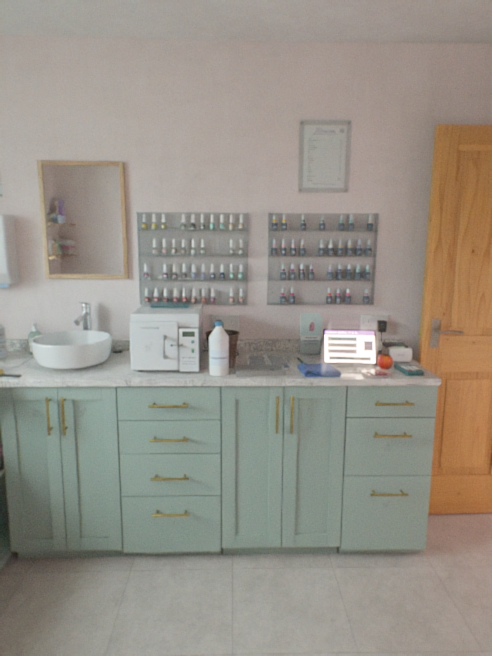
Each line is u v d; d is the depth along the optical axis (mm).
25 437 2170
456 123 2491
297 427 2198
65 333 2469
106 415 2154
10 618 1973
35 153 2460
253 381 2130
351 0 1981
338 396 2169
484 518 2673
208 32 2298
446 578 2209
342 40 2386
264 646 1841
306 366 2241
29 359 2440
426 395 2179
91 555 2334
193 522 2259
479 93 2469
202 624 1941
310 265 2571
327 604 2048
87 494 2228
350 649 1832
